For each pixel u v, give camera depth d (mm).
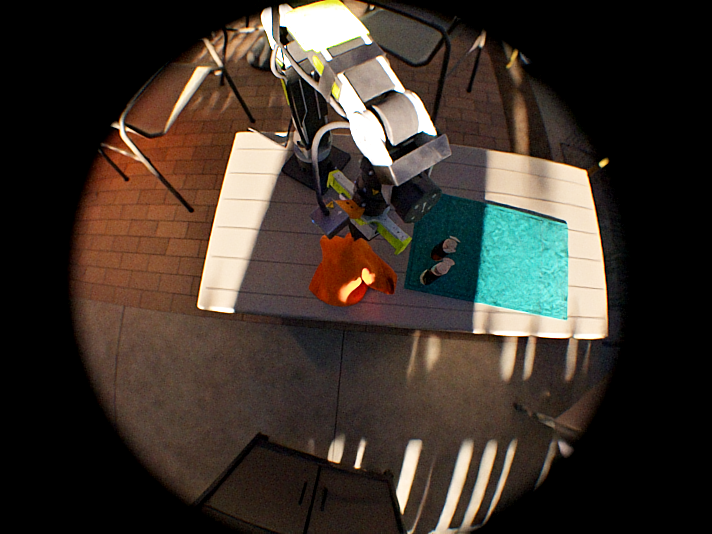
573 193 668
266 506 618
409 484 1024
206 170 1341
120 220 1290
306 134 502
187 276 1220
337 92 261
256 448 915
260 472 773
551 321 595
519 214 649
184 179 1332
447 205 655
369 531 610
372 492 823
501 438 1056
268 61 1438
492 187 670
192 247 1250
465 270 619
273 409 1095
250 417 1088
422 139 288
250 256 634
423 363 1131
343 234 644
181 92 964
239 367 1132
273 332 1164
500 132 1382
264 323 1172
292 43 322
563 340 1141
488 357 1133
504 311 602
